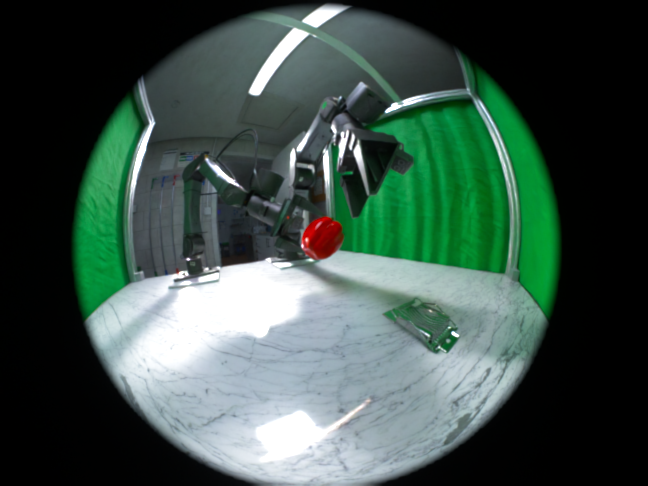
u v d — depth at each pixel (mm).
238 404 58
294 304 268
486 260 257
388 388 77
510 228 145
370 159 152
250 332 175
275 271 494
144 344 60
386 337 154
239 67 296
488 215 233
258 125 1168
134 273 230
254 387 84
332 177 844
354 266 521
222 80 361
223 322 187
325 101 199
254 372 104
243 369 105
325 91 746
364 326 187
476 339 76
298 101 878
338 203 862
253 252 3468
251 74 416
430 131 331
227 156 1327
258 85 532
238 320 201
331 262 599
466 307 151
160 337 95
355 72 471
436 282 290
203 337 139
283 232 361
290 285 367
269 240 2364
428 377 70
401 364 102
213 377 80
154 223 841
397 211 574
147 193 703
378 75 217
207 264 1286
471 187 271
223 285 348
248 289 334
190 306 211
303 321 212
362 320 203
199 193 364
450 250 389
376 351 133
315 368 118
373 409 58
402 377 85
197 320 174
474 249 299
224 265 3676
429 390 54
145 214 733
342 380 99
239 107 785
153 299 183
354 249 810
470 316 124
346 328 188
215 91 448
